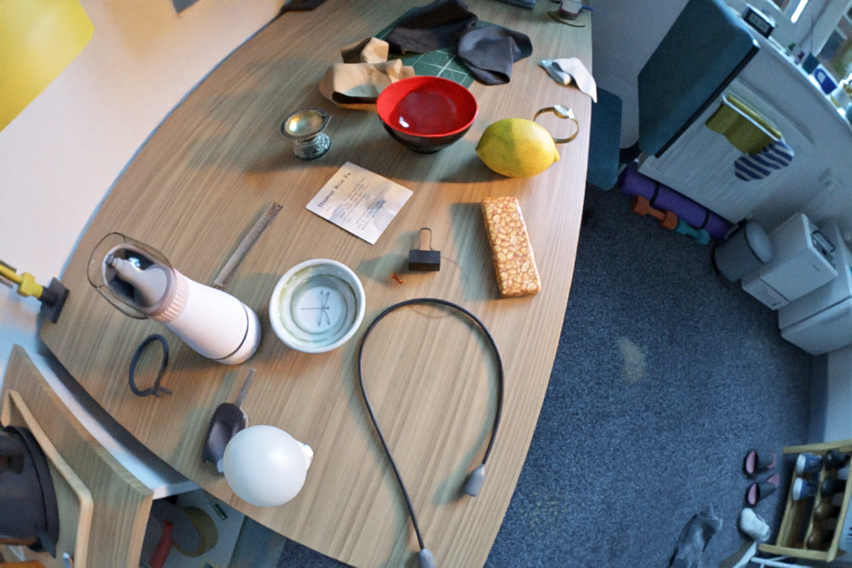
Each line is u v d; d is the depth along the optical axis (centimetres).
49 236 32.4
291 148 42.6
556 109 38.7
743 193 100.6
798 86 53.8
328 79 40.0
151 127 46.2
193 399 30.5
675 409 100.0
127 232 37.8
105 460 23.4
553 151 37.0
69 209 35.1
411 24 53.1
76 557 16.3
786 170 77.9
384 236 37.7
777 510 77.8
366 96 41.7
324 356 32.8
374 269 36.3
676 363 106.3
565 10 58.8
